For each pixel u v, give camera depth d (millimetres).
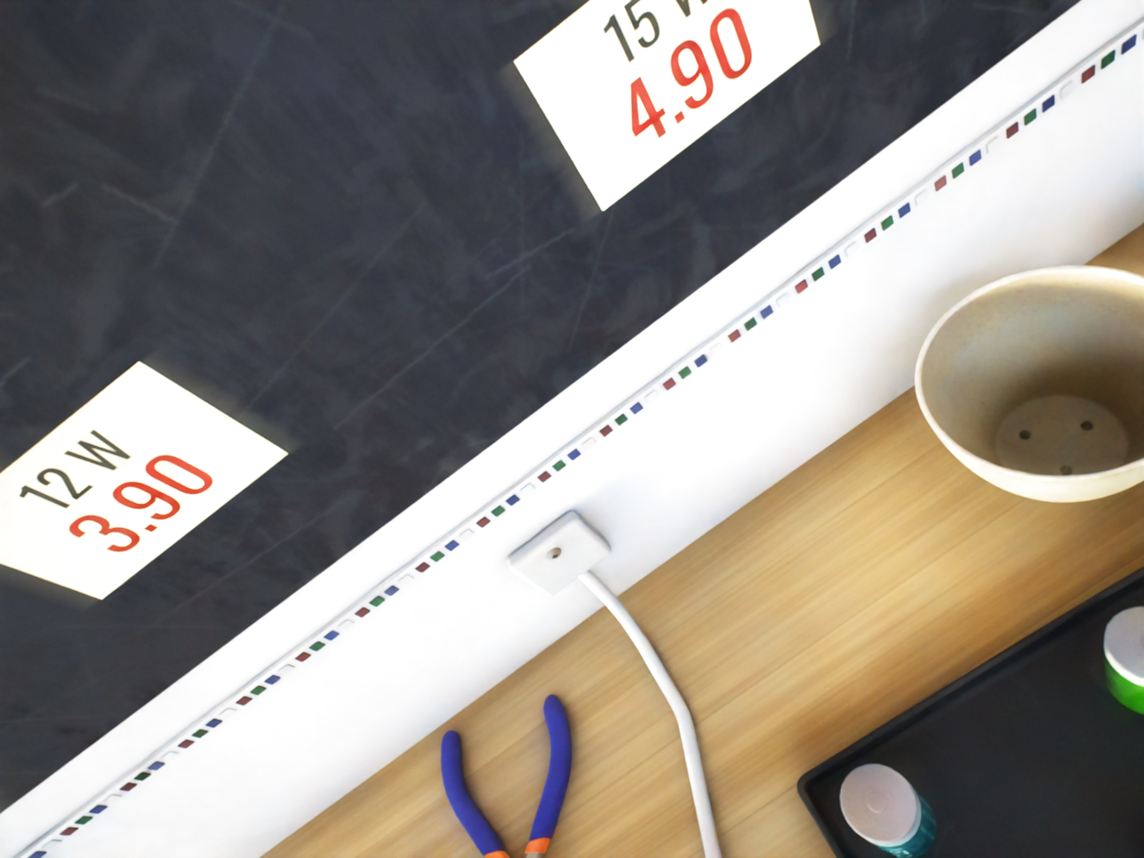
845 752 349
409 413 300
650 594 443
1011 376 393
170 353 248
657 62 250
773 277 337
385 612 376
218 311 245
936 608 375
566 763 410
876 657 376
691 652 417
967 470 400
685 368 346
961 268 384
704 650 414
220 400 265
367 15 210
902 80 294
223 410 268
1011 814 323
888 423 430
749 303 342
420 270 263
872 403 428
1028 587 363
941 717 350
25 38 186
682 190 285
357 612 362
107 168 209
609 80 248
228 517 297
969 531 385
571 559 393
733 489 428
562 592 425
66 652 308
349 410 288
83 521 273
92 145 205
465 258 267
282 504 304
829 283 354
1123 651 292
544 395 322
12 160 200
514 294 284
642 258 297
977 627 364
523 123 246
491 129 243
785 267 337
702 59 256
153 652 326
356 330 268
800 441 424
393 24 214
